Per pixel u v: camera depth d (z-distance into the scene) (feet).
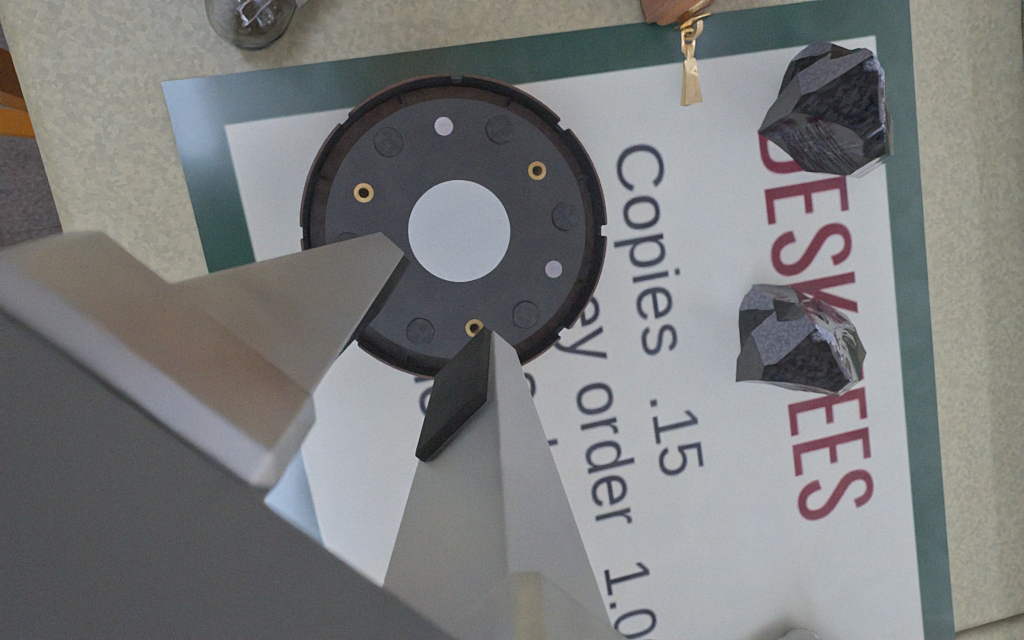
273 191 0.704
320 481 0.752
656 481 0.830
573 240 0.719
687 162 0.785
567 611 0.174
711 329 0.818
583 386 0.796
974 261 0.878
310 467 0.748
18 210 3.405
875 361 0.867
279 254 0.713
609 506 0.822
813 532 0.883
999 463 0.927
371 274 0.319
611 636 0.181
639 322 0.799
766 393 0.843
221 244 0.701
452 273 0.699
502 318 0.715
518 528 0.219
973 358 0.897
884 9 0.807
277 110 0.694
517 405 0.331
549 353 0.783
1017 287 0.896
